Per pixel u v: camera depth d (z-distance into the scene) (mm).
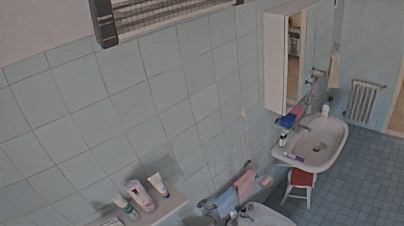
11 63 300
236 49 1015
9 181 209
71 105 451
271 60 1165
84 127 482
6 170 215
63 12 425
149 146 686
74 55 459
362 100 2487
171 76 748
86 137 484
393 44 2101
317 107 2239
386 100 2276
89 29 496
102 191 505
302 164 1314
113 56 562
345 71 2555
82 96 482
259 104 1258
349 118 2541
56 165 379
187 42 787
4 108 264
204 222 1001
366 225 1219
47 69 391
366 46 2313
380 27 2159
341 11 2320
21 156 280
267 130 1404
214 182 1029
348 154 2153
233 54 1004
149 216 544
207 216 1003
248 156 1270
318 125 1799
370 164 1935
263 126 1348
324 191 1719
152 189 677
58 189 361
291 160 1361
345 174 1882
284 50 1105
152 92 688
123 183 584
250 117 1205
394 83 2175
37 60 365
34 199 266
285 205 1615
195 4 714
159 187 621
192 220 910
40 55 373
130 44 606
